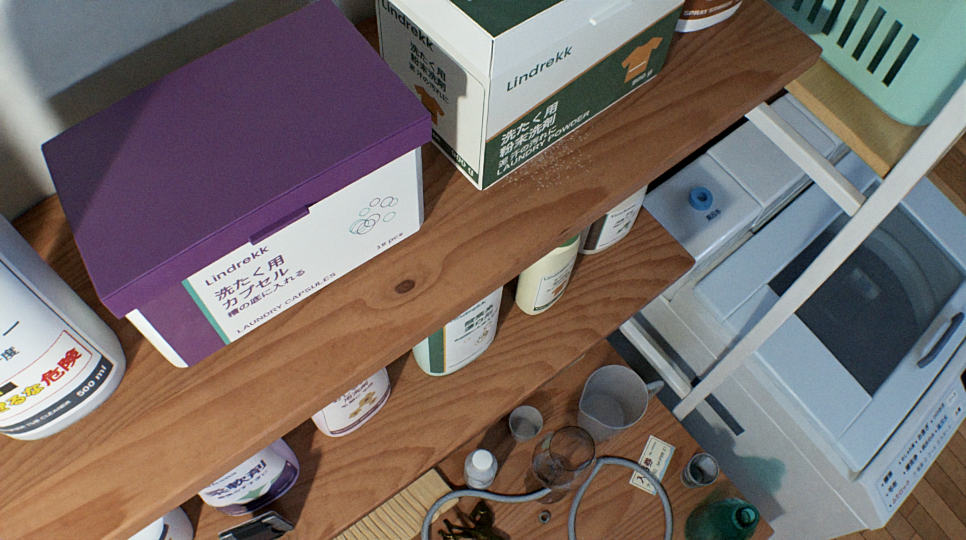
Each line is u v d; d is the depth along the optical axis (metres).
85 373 0.314
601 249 0.796
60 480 0.323
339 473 0.674
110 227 0.284
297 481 0.667
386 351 0.371
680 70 0.478
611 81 0.427
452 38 0.335
